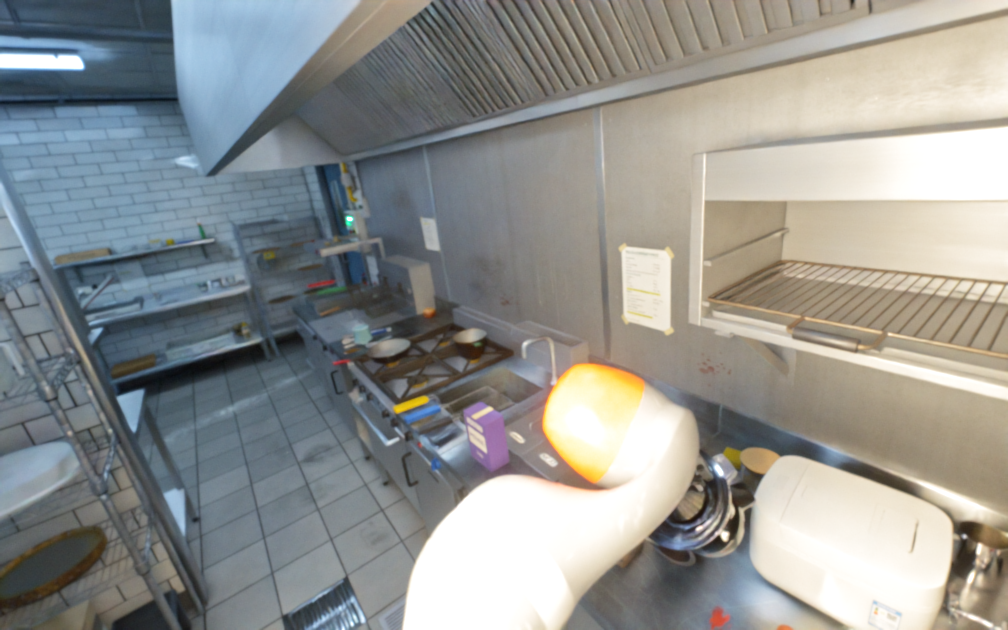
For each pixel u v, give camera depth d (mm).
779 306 940
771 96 1088
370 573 2153
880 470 1119
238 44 813
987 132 538
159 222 4545
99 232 4282
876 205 949
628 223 1560
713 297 938
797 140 898
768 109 1101
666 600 959
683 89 1260
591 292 1818
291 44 549
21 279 1383
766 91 1093
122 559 1863
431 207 2780
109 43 2896
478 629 302
